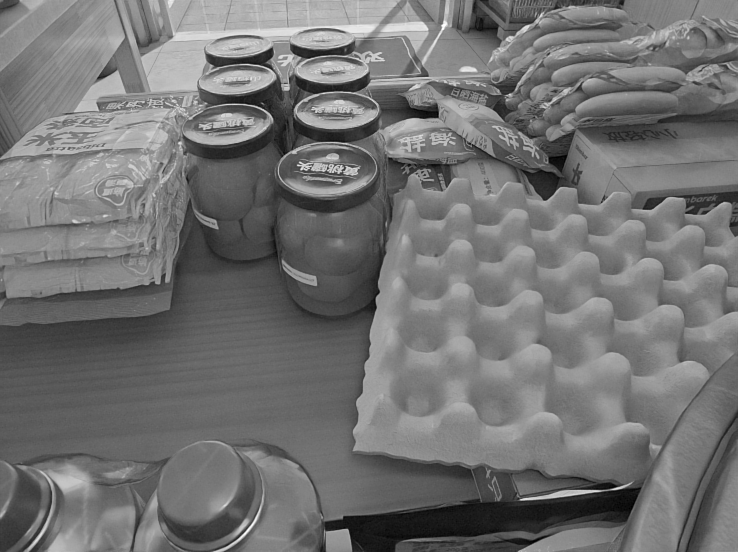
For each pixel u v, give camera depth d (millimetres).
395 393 288
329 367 415
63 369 410
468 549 222
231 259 513
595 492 195
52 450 357
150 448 360
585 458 256
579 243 374
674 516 73
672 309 304
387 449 268
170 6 2822
